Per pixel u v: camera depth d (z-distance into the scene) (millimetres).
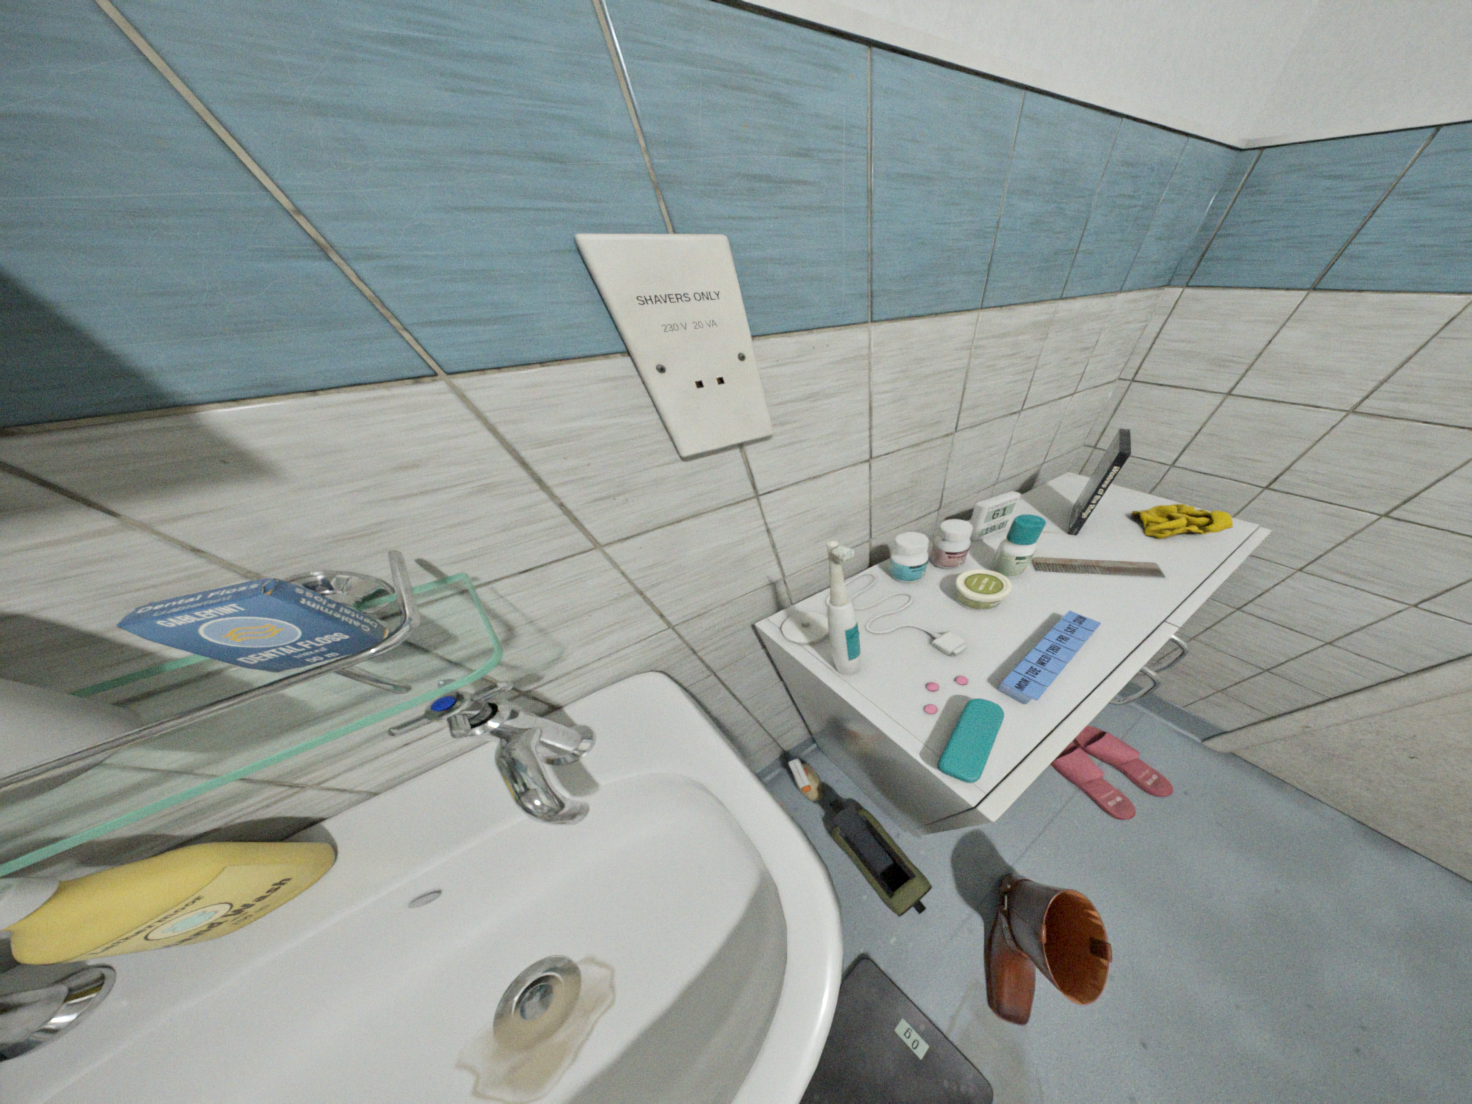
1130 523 651
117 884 226
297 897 291
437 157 161
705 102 195
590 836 404
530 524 278
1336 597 698
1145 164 398
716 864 401
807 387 337
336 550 225
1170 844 939
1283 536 693
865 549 577
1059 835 957
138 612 160
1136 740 1139
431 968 346
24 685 155
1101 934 591
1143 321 618
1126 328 601
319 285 165
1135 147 376
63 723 155
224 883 252
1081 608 499
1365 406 537
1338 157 438
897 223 290
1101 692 406
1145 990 755
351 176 153
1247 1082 670
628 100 182
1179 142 406
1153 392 688
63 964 265
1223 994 749
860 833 965
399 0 137
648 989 337
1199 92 381
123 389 154
